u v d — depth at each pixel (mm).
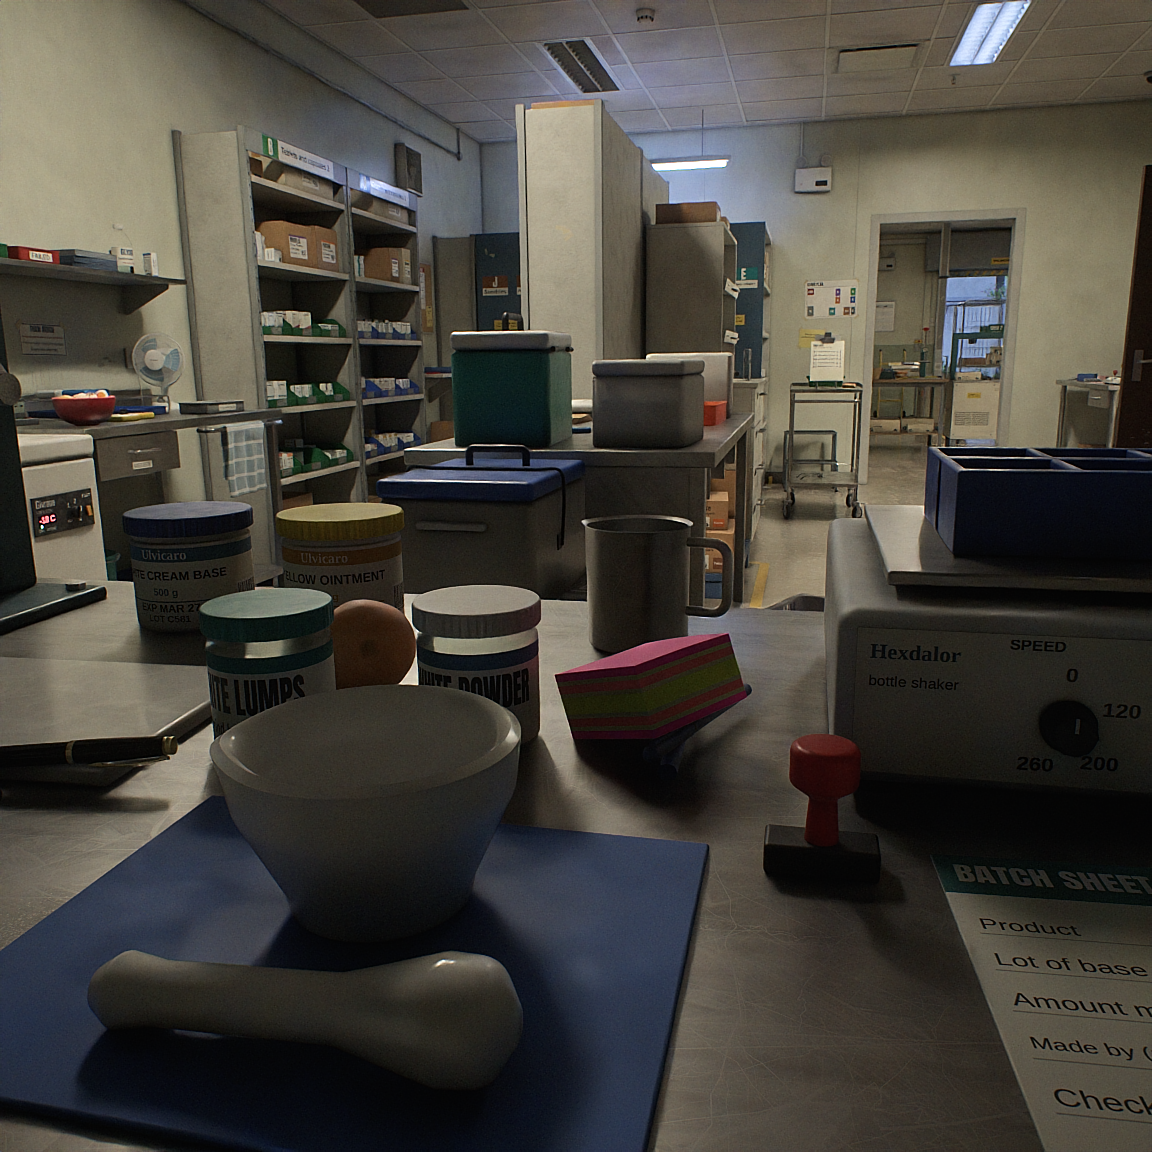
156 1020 323
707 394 3139
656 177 5443
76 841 477
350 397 5562
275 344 5351
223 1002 316
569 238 4151
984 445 11757
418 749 453
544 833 470
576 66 6341
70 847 471
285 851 356
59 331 3826
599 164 4049
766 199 8058
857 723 497
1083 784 478
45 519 2822
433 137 7464
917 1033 334
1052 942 382
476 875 433
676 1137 291
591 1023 336
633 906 407
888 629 483
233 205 4461
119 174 4124
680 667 555
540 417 2217
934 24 5592
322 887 364
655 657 548
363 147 6323
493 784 374
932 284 15070
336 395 5366
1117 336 7686
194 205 4504
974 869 436
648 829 482
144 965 330
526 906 408
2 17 3507
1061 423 7782
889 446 11792
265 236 4803
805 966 372
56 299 3806
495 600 580
